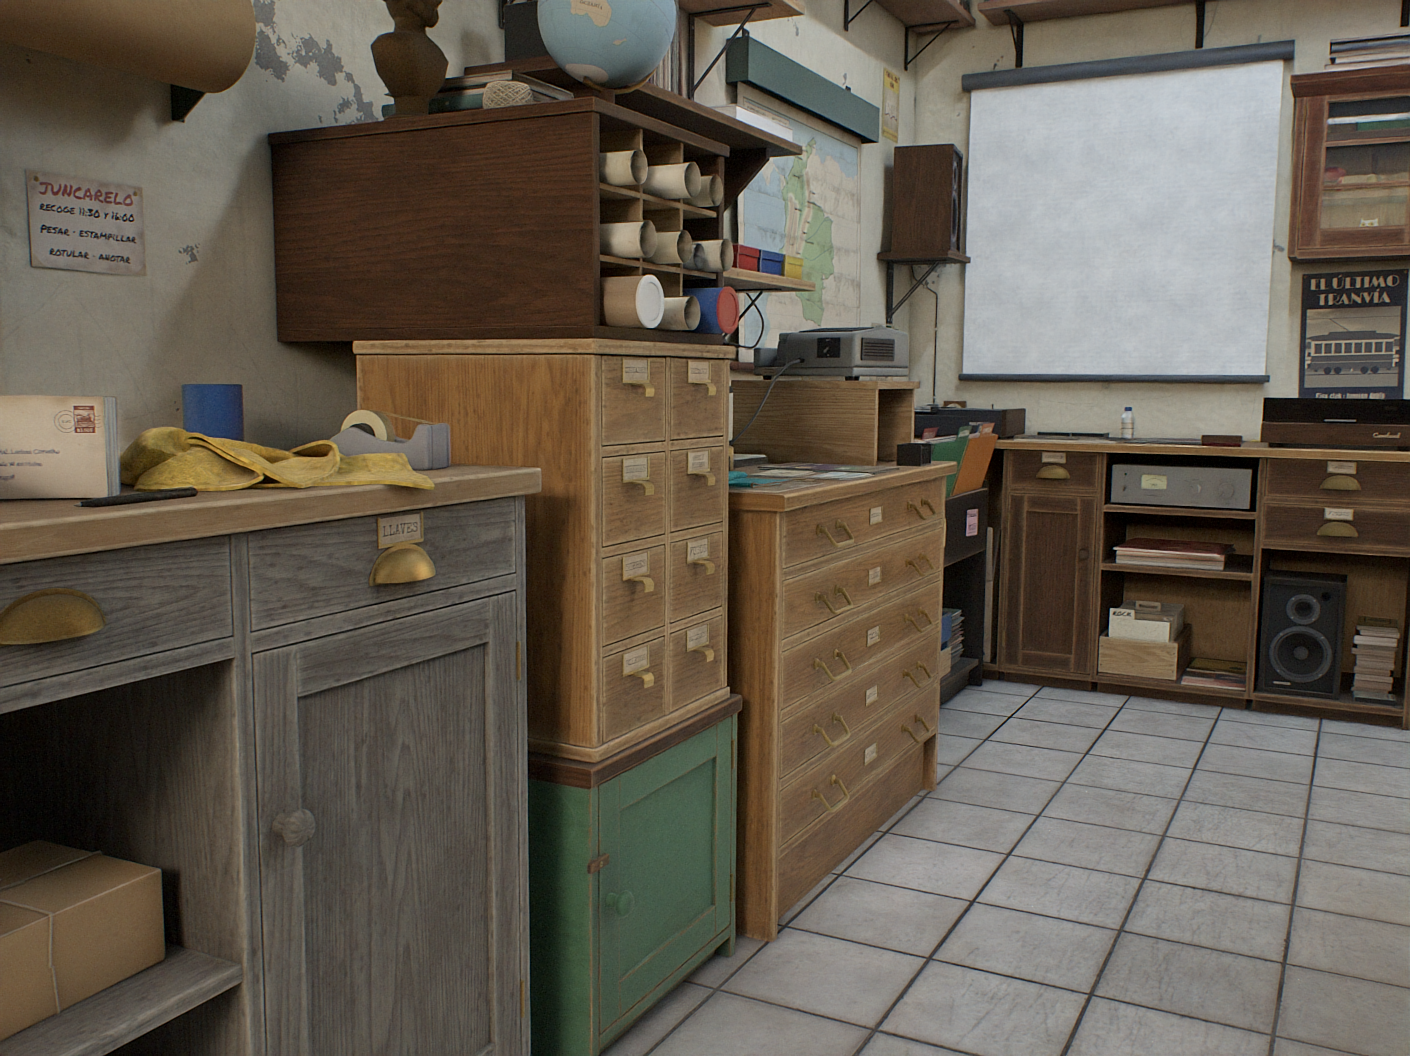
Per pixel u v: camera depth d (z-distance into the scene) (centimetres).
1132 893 256.0
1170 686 406.8
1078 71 439.6
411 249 190.2
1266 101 416.2
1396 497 371.8
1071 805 308.6
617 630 186.3
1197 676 414.9
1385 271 408.5
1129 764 341.9
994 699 410.2
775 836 230.5
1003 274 461.6
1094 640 416.5
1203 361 433.7
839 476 258.8
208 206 191.5
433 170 186.9
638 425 188.0
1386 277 408.6
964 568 426.0
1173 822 297.3
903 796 306.2
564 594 182.5
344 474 147.3
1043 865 270.4
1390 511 372.9
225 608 123.3
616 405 182.2
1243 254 424.3
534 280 180.6
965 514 398.6
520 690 167.9
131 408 181.7
